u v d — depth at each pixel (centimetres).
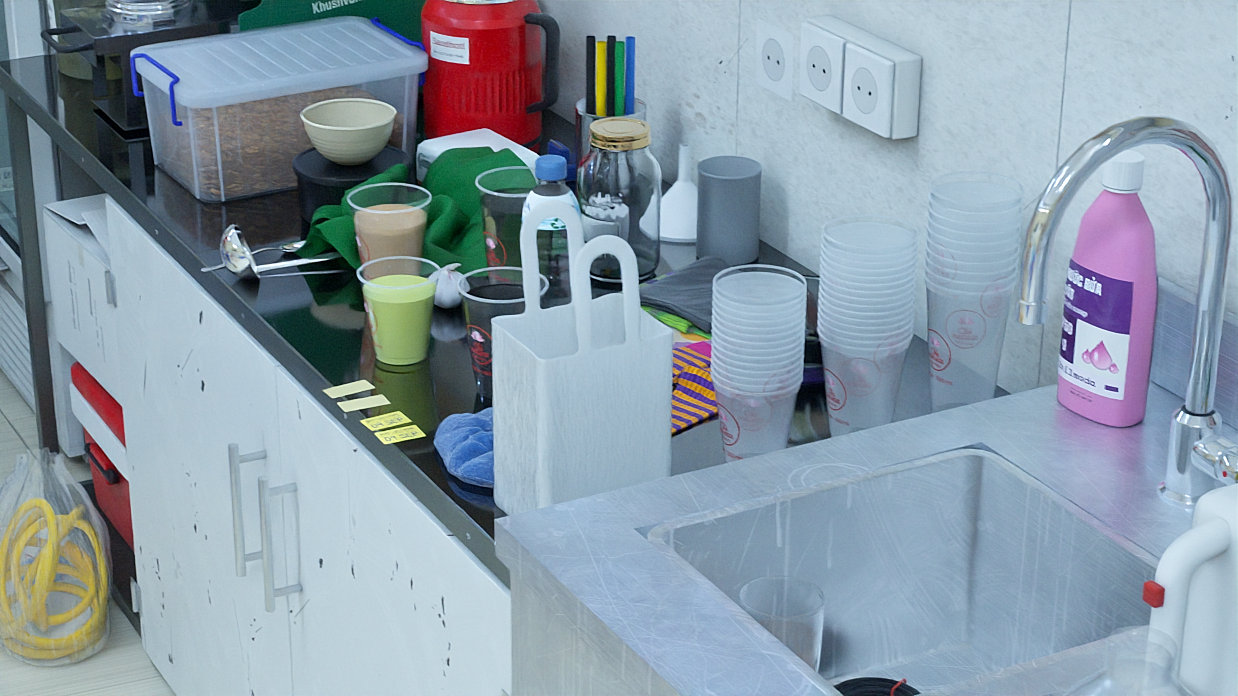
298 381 269.8
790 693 184.2
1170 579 173.1
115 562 370.0
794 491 214.6
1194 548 172.9
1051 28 242.0
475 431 242.3
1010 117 250.7
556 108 343.2
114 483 366.2
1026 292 195.7
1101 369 225.0
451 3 315.2
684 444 248.0
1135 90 232.6
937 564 224.9
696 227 299.3
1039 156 247.7
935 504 222.1
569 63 337.0
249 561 286.4
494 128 319.8
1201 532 173.5
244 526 295.1
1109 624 209.7
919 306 272.1
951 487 222.2
